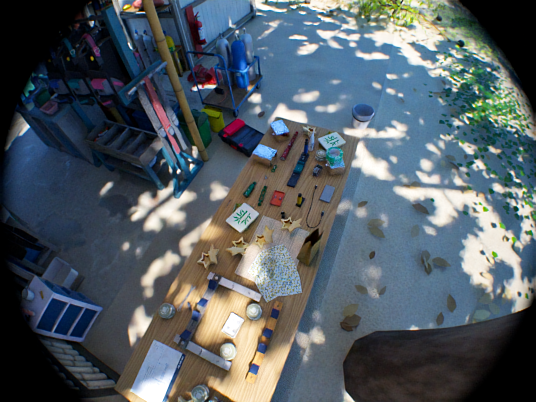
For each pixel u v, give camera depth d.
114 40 1.427
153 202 2.691
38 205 2.737
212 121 3.112
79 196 2.781
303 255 1.407
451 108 3.411
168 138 2.234
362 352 1.608
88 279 2.230
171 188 2.786
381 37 4.742
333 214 1.627
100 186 2.848
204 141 3.007
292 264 1.449
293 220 1.613
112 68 1.724
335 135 1.934
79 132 2.714
